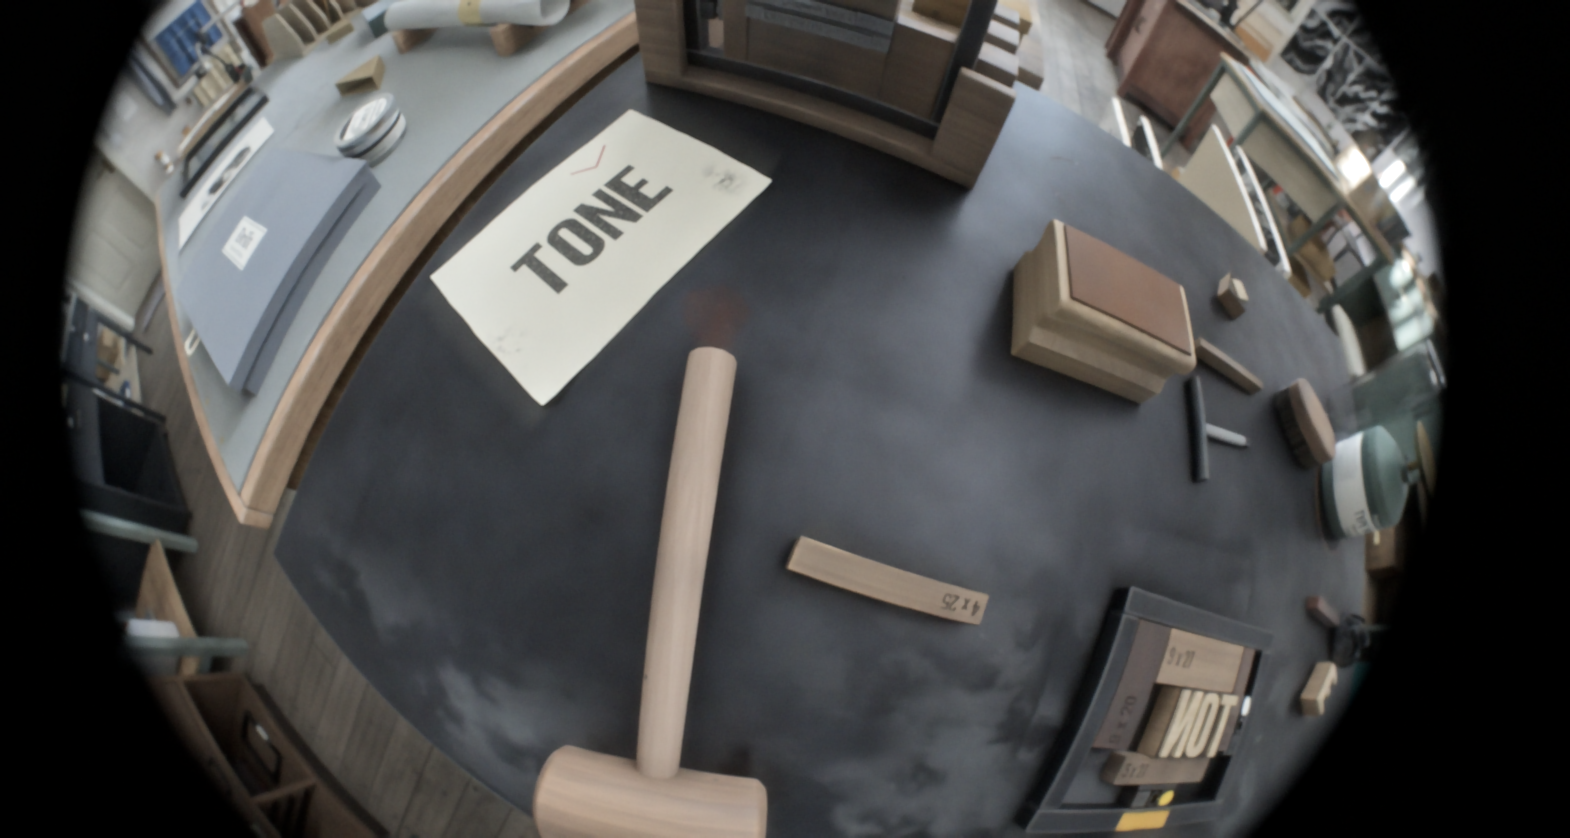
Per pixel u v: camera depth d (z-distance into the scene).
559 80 0.402
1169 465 0.234
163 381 1.090
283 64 0.602
